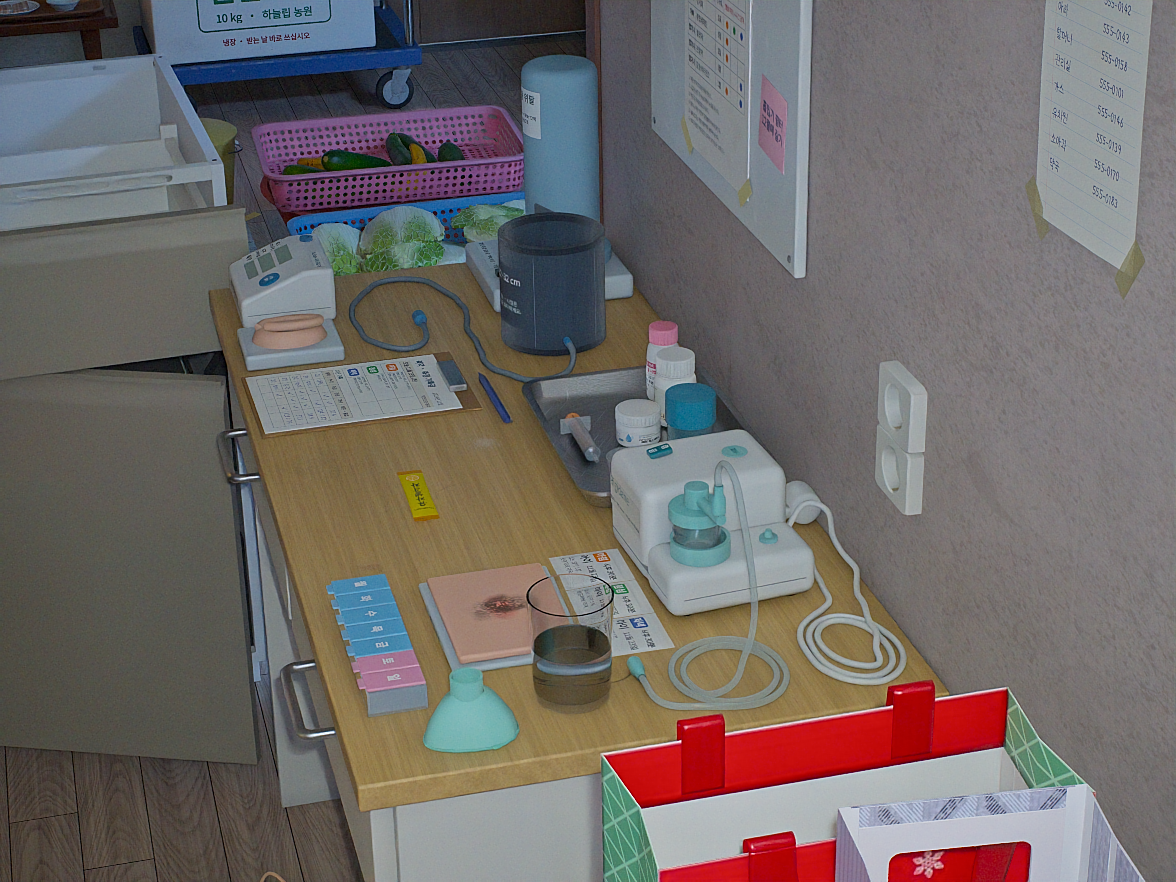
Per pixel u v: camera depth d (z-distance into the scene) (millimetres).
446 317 2631
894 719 1266
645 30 2539
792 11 2009
